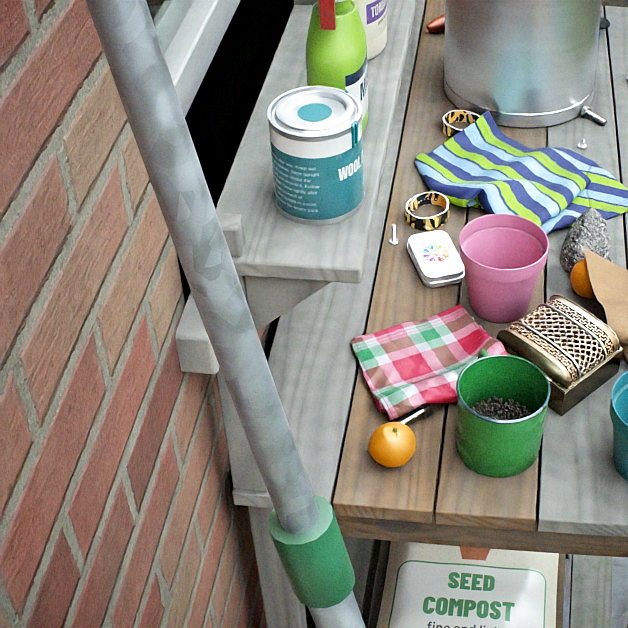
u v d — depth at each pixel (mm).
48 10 696
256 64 1409
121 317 894
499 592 1760
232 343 600
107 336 863
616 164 1684
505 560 1805
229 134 1293
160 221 980
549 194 1593
